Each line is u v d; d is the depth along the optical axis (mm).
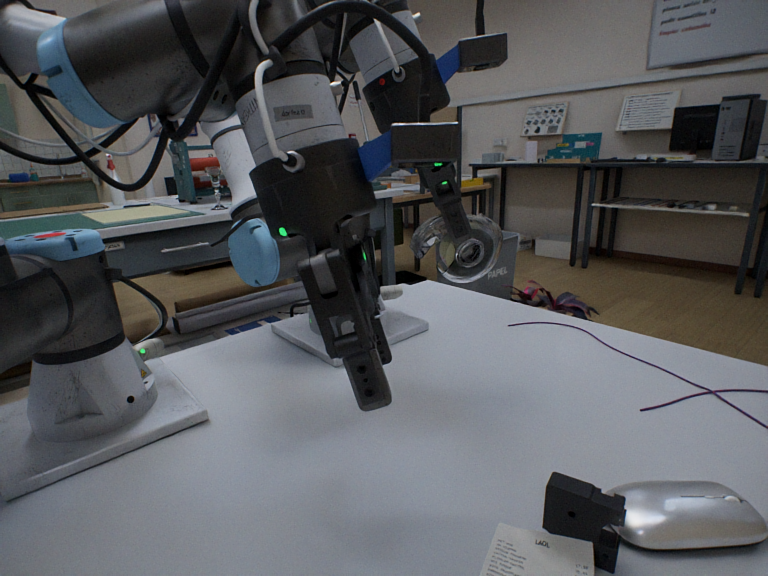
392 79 396
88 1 3807
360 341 249
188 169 1993
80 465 437
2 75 5865
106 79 266
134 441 467
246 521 371
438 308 831
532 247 4822
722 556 318
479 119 5046
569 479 322
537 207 4769
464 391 549
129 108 285
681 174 3712
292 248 576
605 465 414
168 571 329
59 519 382
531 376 576
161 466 442
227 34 246
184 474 430
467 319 772
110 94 273
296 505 385
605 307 3035
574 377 568
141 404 505
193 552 344
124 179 4980
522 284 3607
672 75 3561
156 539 358
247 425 503
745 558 316
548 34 4250
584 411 497
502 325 740
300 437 477
